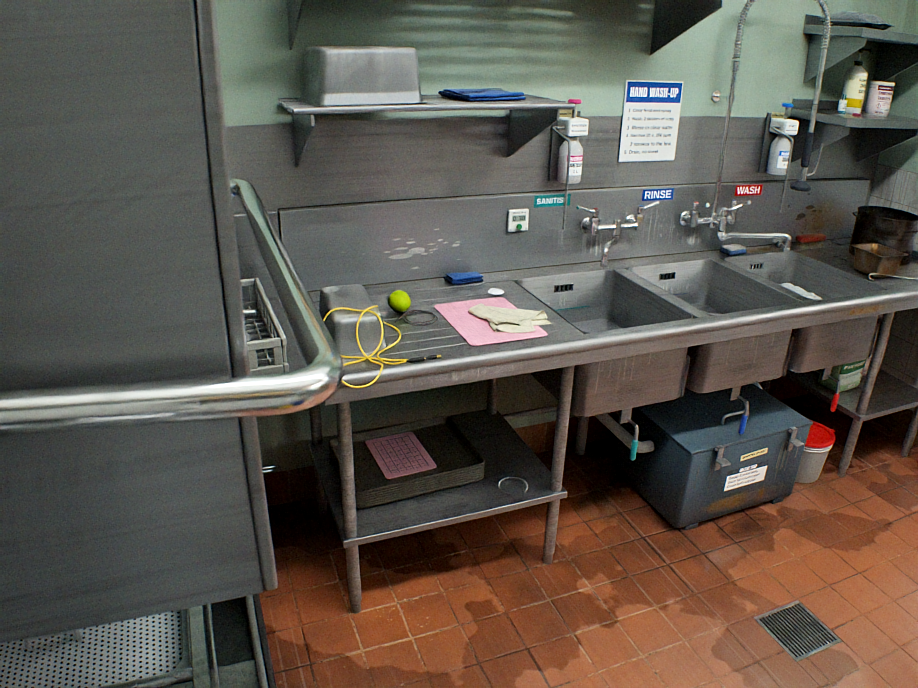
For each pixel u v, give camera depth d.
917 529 2.527
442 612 2.168
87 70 0.363
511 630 2.104
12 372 0.411
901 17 2.810
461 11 2.166
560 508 2.668
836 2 2.658
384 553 2.417
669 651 2.025
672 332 2.073
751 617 2.145
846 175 3.047
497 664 1.983
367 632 2.085
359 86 1.855
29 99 0.358
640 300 2.465
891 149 3.008
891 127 2.632
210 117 0.397
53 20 0.347
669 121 2.590
